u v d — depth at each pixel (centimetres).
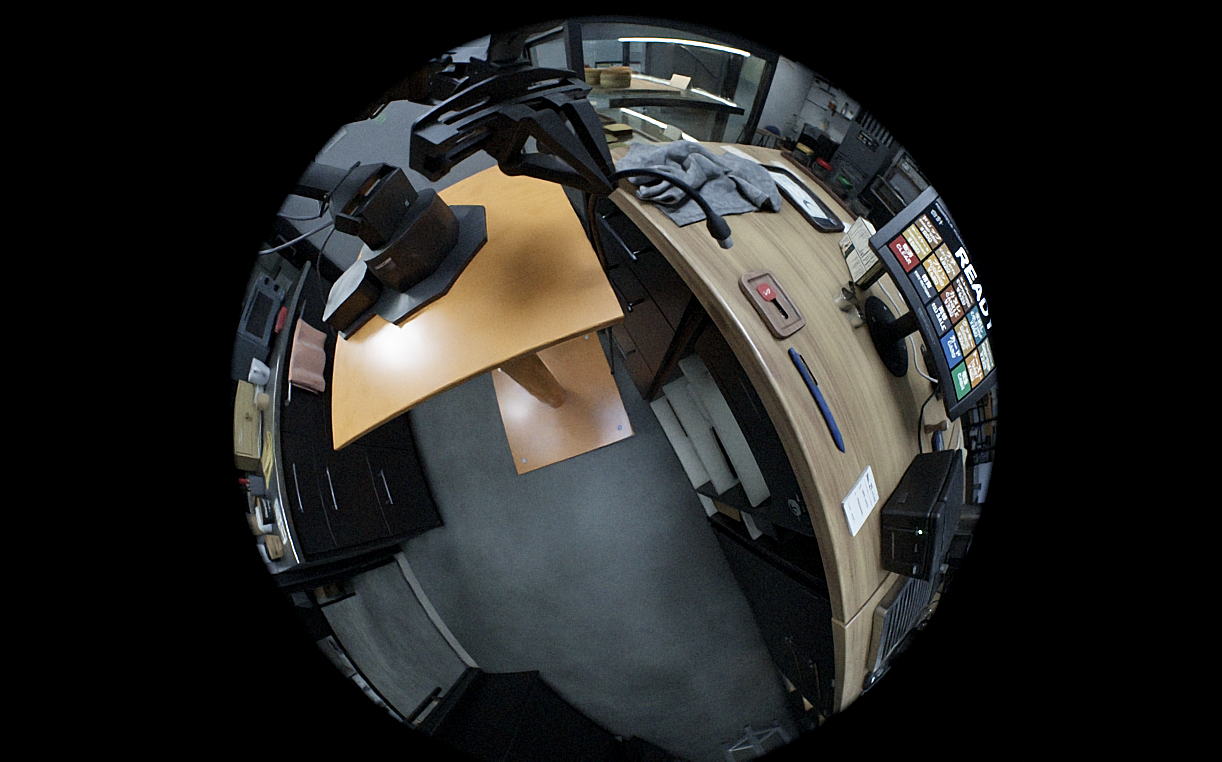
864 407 22.6
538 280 23.8
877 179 75.4
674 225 27.8
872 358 24.1
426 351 22.5
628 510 105.3
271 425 22.7
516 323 22.8
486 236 25.0
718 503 90.1
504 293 23.6
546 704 60.8
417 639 81.9
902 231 10.9
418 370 22.0
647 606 94.8
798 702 43.1
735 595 94.0
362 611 80.5
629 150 31.8
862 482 20.1
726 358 31.5
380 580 91.1
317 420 45.0
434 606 90.8
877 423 22.1
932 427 19.2
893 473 20.5
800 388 23.2
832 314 25.3
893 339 23.3
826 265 27.3
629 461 109.6
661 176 11.1
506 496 106.6
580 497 106.6
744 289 25.0
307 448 37.0
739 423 35.7
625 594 96.5
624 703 76.3
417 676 69.1
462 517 104.0
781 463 28.3
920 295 12.1
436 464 109.3
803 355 24.0
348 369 22.5
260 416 22.5
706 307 28.6
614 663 86.0
